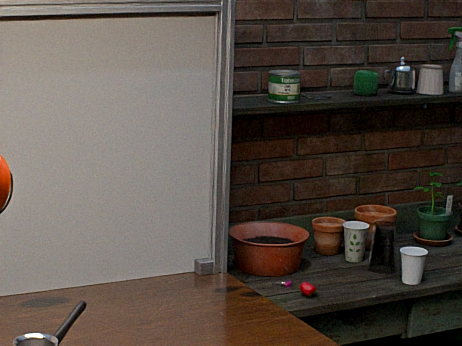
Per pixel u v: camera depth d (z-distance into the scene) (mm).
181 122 2800
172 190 2831
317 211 3524
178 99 2781
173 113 2783
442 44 3617
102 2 2586
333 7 3386
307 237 3157
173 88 2768
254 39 3278
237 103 3163
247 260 3129
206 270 2887
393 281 3119
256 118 3348
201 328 2518
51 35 2587
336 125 3485
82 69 2643
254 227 3290
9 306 2608
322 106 3224
